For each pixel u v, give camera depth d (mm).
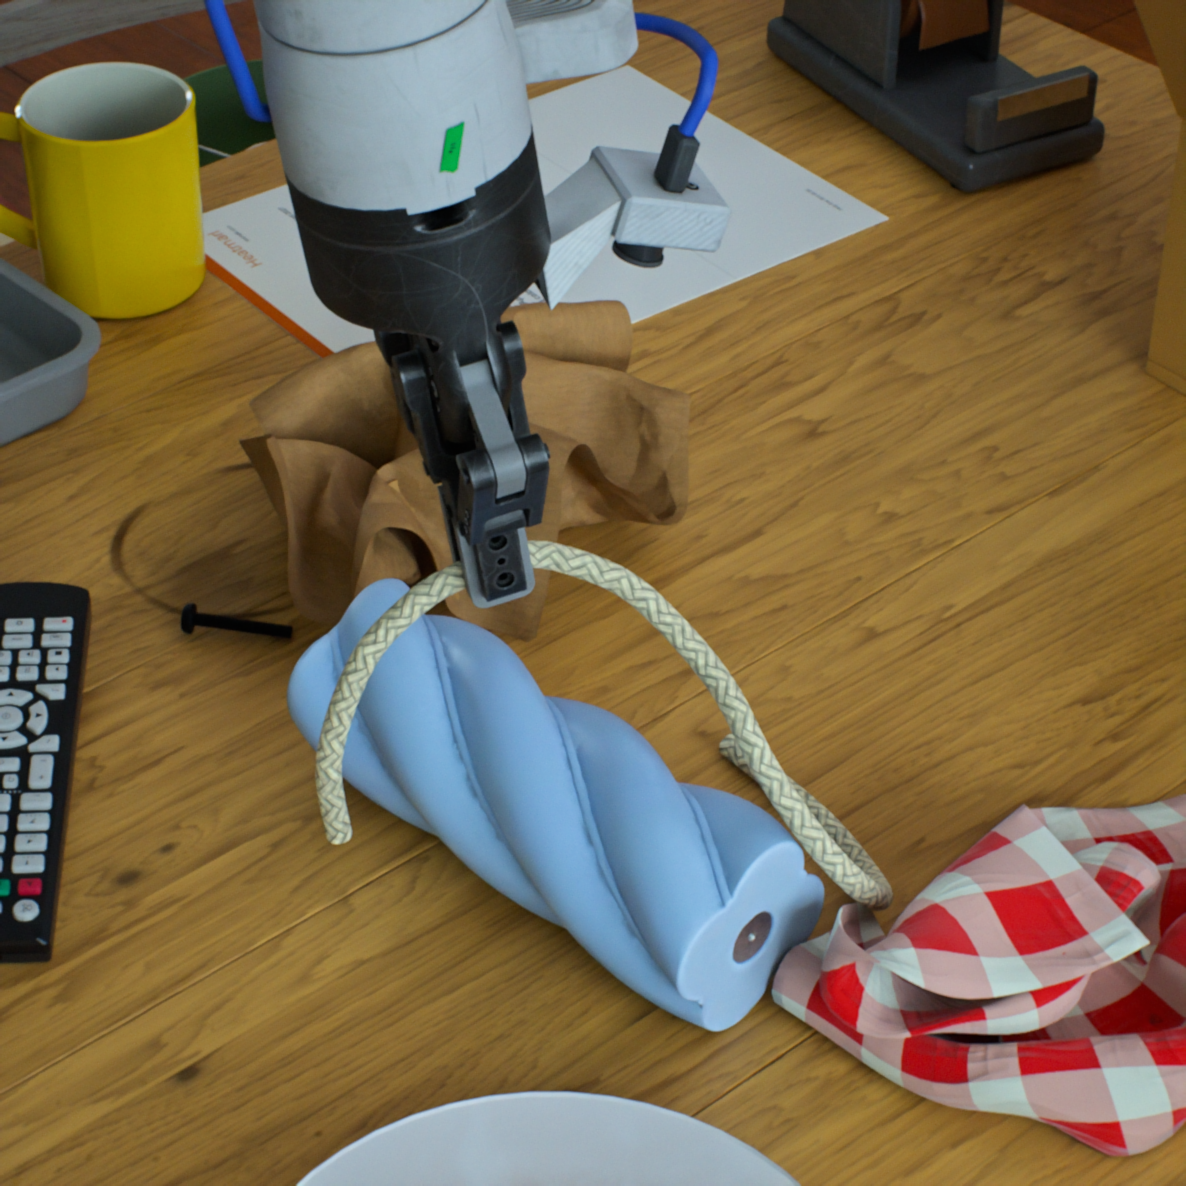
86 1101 949
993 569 1189
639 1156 910
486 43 805
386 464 1155
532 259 852
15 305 1311
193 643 1147
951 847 1052
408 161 808
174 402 1288
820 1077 960
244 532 1208
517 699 1000
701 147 1480
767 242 1403
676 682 1128
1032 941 950
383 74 792
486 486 852
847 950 930
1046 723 1109
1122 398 1293
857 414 1282
